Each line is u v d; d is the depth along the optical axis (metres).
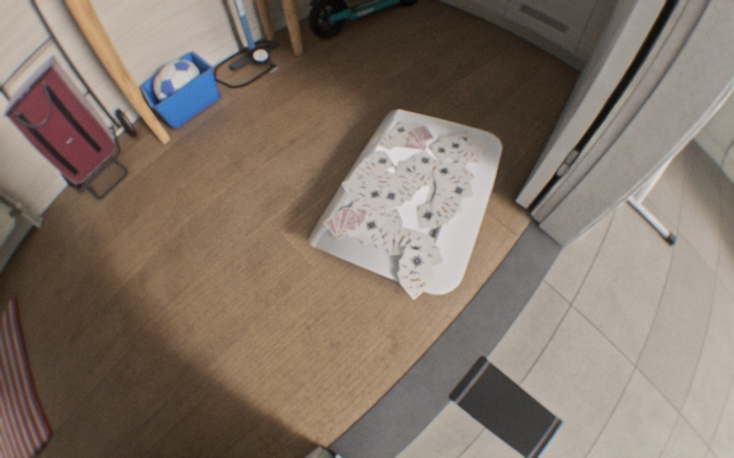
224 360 0.616
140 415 0.527
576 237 0.686
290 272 0.721
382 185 0.741
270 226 0.779
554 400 0.564
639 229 0.769
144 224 0.784
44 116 0.491
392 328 0.660
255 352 0.629
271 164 0.876
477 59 1.147
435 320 0.667
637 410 0.518
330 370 0.616
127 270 0.712
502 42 1.238
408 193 0.721
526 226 0.776
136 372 0.580
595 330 0.635
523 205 0.789
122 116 0.856
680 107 0.297
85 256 0.728
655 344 0.596
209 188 0.840
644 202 0.818
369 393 0.593
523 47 1.230
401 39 1.212
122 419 0.512
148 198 0.829
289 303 0.685
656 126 0.355
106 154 0.767
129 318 0.647
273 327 0.658
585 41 0.998
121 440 0.482
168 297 0.682
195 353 0.619
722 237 0.745
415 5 1.414
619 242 0.749
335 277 0.716
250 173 0.862
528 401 0.566
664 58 0.279
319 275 0.718
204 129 0.963
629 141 0.418
